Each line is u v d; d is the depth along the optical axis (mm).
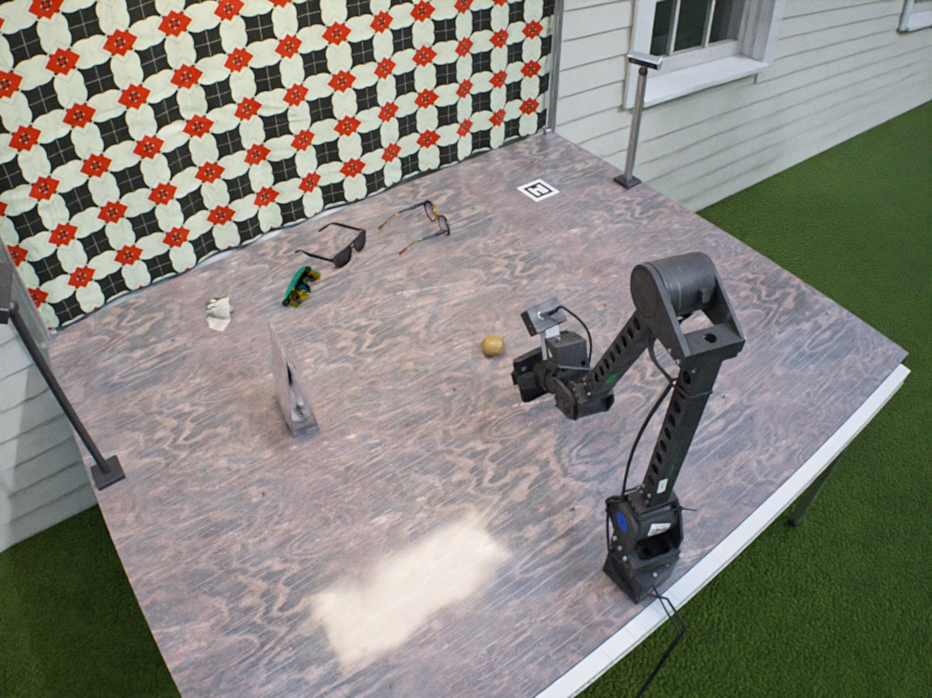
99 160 1389
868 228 3158
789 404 1351
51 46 1182
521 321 1539
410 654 1000
